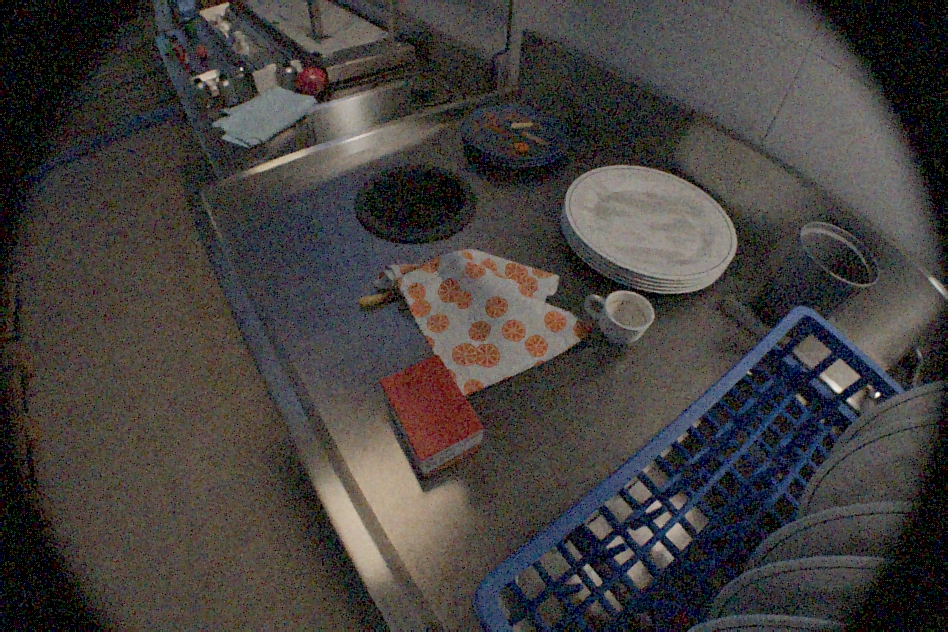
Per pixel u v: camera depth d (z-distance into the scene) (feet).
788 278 1.698
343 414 1.553
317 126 2.571
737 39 1.760
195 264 5.988
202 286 5.739
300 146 2.906
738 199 2.078
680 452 1.475
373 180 2.368
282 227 2.149
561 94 2.720
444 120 2.800
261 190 2.333
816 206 1.761
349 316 1.822
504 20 2.910
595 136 2.667
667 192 2.236
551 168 2.536
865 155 1.546
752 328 1.827
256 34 4.016
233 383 4.866
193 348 5.129
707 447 1.479
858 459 1.018
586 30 2.417
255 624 3.441
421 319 1.806
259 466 4.306
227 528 3.917
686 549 1.273
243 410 4.671
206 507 4.020
